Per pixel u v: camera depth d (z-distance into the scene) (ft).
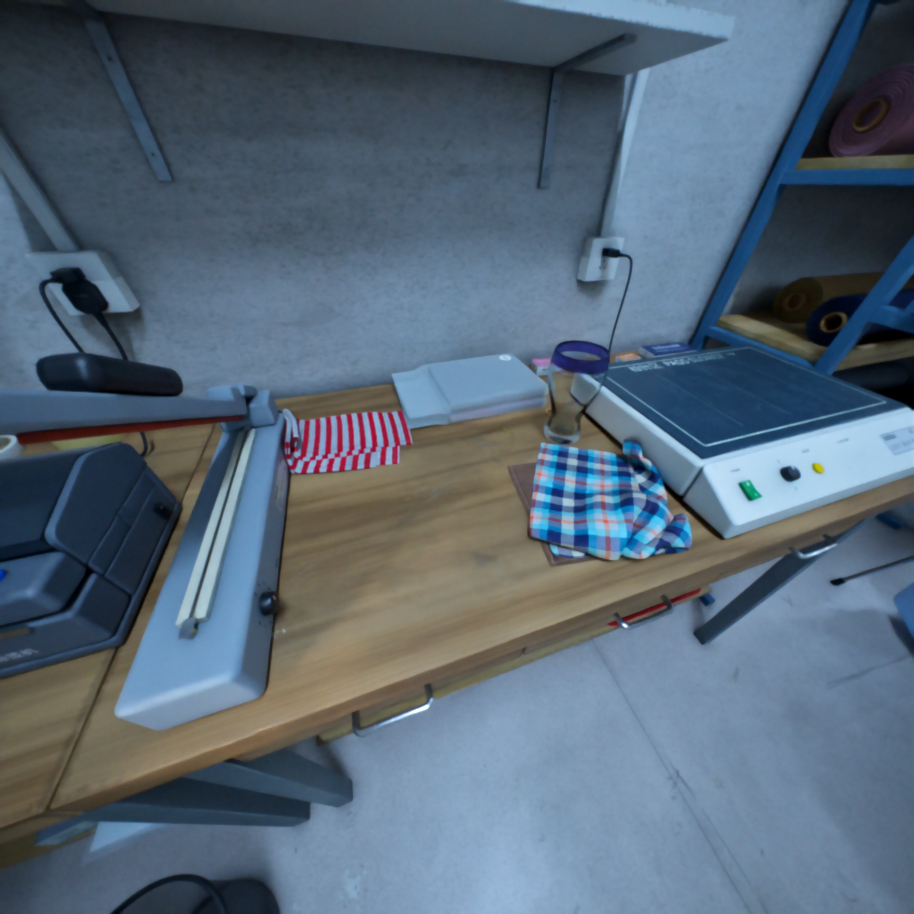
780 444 1.695
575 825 2.604
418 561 1.432
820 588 4.183
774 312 3.296
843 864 2.478
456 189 2.060
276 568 1.328
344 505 1.670
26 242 1.640
